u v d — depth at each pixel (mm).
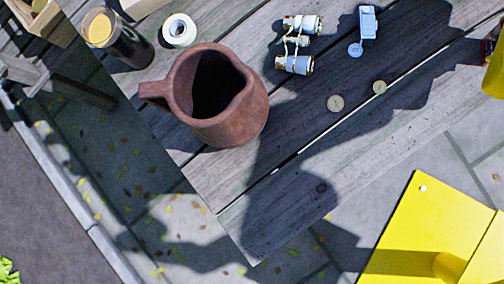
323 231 1331
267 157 592
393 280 1320
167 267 1462
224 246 1404
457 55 505
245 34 548
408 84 530
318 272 1371
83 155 1404
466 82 514
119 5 562
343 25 522
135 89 597
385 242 1292
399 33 511
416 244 1276
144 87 431
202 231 1403
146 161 1371
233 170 606
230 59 401
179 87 450
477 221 1221
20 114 1373
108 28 464
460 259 1112
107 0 562
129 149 1369
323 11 521
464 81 514
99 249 1446
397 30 511
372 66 531
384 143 558
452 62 510
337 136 567
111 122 1354
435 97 528
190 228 1407
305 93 558
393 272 1313
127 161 1382
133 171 1388
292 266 1381
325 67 543
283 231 618
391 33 513
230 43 555
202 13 548
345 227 1315
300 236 1349
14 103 1373
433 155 1205
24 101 1386
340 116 558
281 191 603
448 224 1241
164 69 581
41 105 1380
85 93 1126
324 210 599
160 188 1388
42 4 745
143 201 1411
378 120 551
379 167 569
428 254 1277
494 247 725
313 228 1334
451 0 482
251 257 638
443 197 1222
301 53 543
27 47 892
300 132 574
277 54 549
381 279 1326
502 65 368
